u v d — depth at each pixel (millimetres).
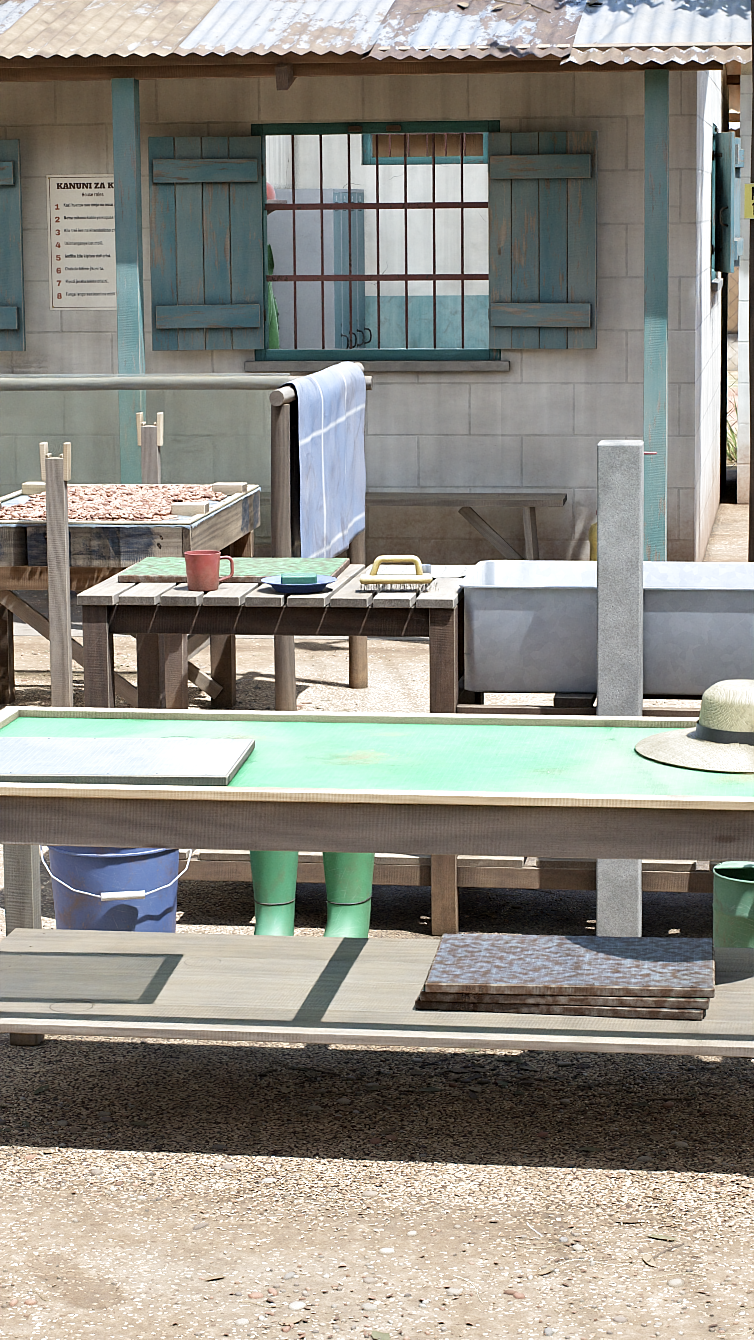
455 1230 4776
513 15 11267
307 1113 5395
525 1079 5585
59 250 12783
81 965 5521
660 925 6790
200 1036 5087
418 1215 4849
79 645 9135
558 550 12674
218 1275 4579
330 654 10970
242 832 4969
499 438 12633
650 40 10841
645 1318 4387
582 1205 4889
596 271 12307
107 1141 5251
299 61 10971
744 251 16083
